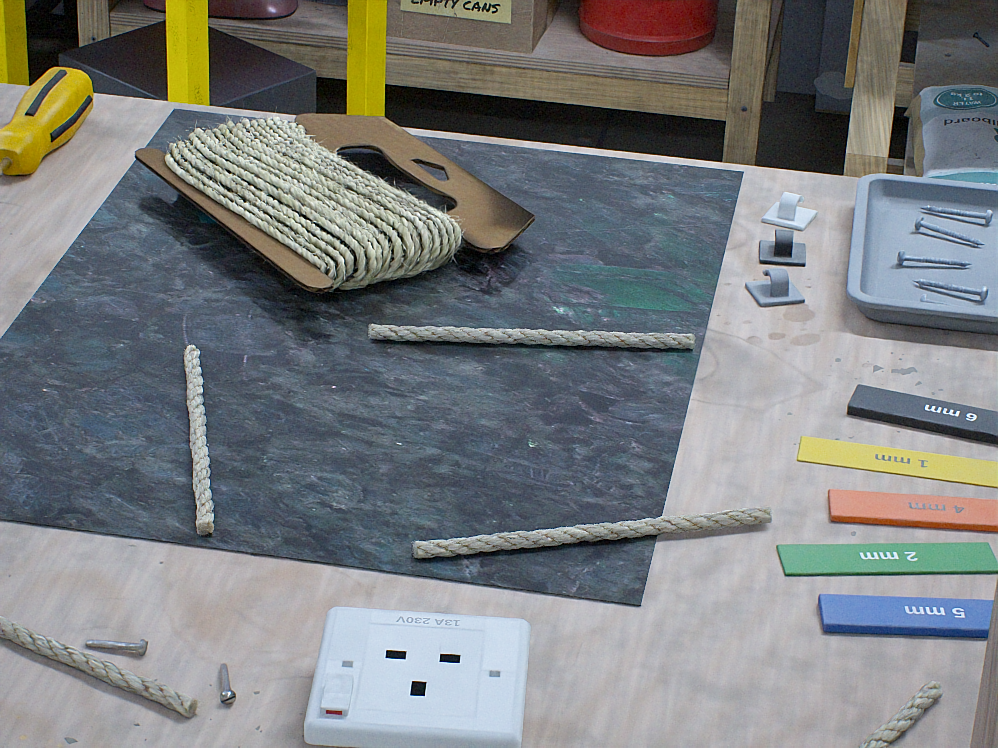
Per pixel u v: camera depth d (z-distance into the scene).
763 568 1.162
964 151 2.782
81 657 1.069
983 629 1.118
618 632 1.113
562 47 3.399
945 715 1.070
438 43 3.394
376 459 1.230
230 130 1.493
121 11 3.449
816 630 1.121
